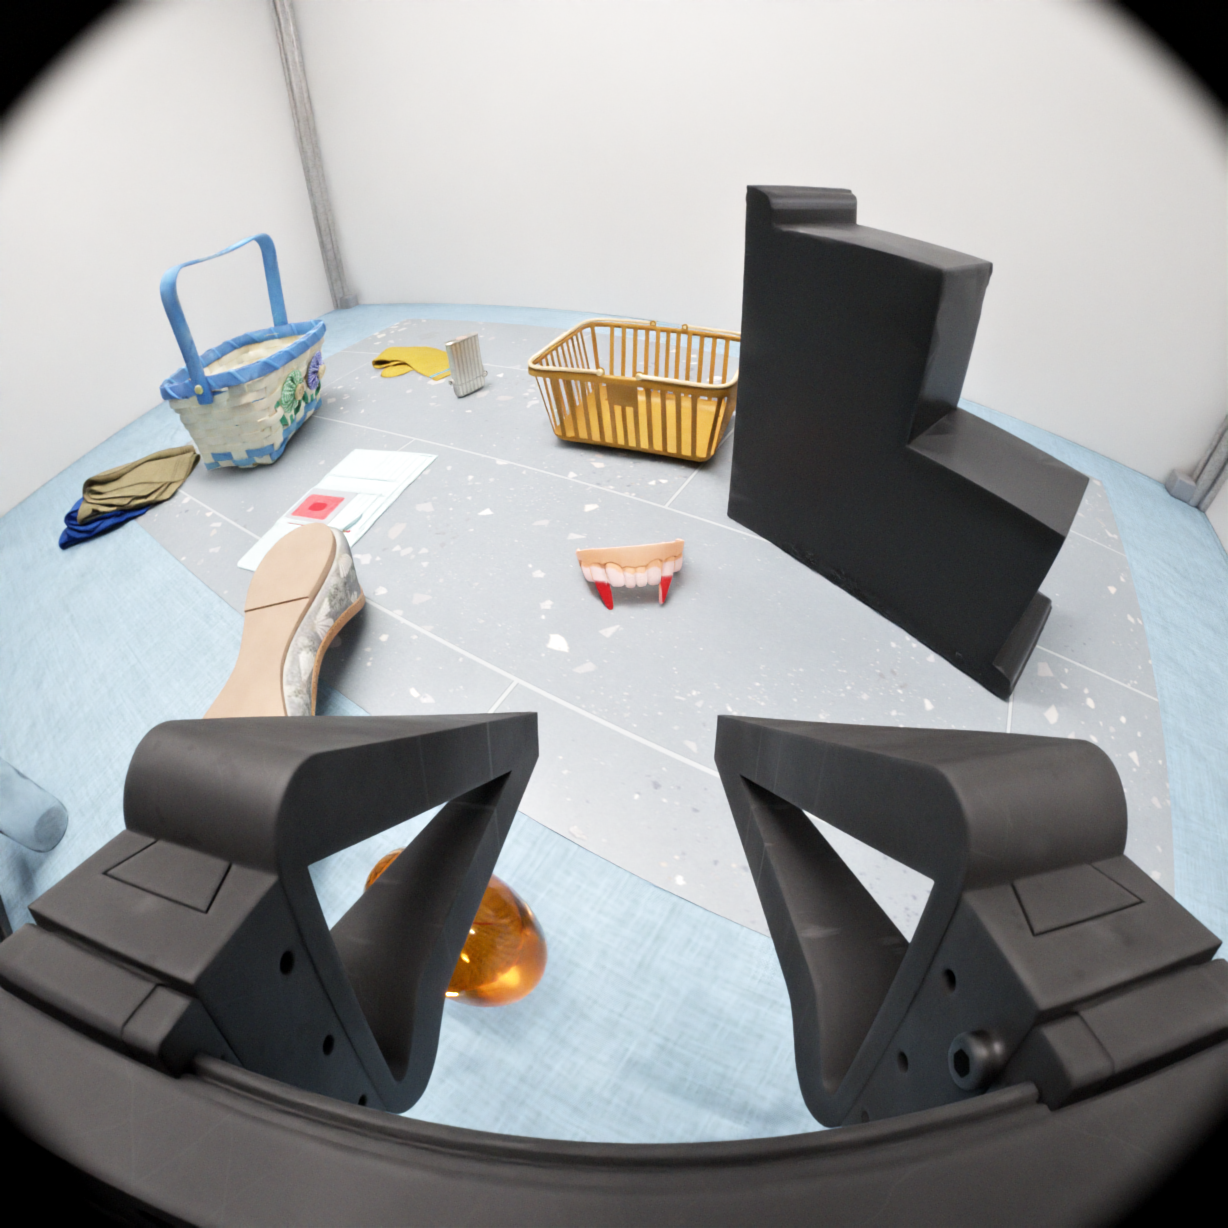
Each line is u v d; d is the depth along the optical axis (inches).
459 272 32.55
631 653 12.47
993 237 16.76
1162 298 13.77
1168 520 16.23
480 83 21.76
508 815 3.66
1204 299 12.61
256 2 19.07
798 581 13.88
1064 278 16.02
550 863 9.28
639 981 7.77
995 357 20.33
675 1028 7.18
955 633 11.32
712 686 11.78
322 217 32.65
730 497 15.19
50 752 10.30
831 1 12.85
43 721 11.01
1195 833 7.86
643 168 22.52
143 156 19.68
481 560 14.81
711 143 20.09
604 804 10.02
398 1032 2.06
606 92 20.00
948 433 10.46
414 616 13.47
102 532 17.94
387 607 13.72
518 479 17.47
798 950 2.43
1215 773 8.72
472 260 31.40
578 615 13.31
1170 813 8.30
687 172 21.74
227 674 12.32
